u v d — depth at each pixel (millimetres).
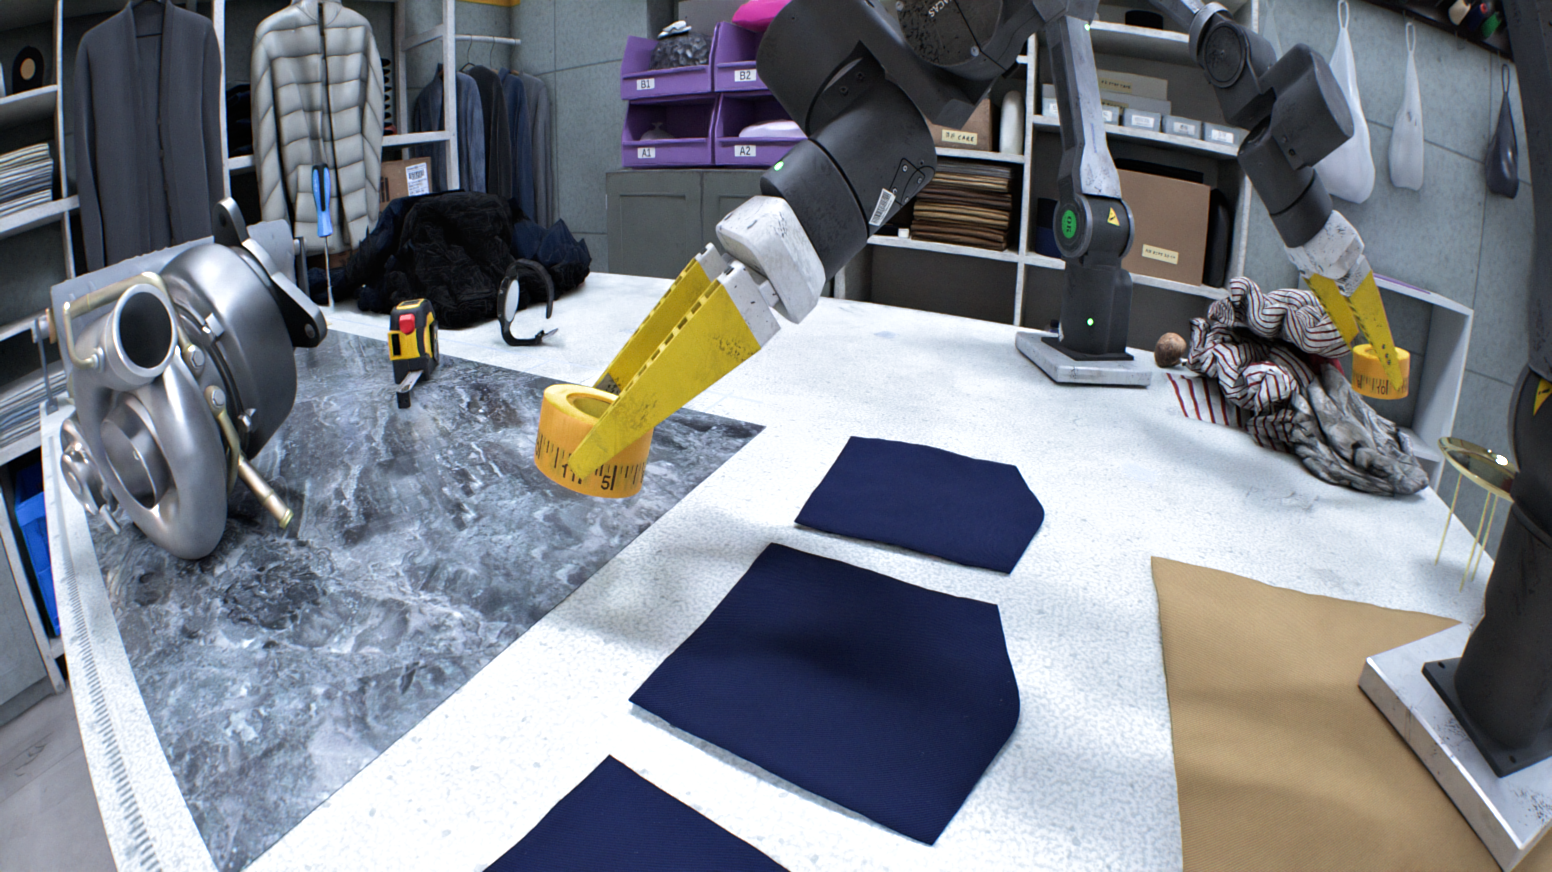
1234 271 1459
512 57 2946
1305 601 294
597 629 313
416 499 421
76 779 865
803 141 320
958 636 300
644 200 2190
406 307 635
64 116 1138
